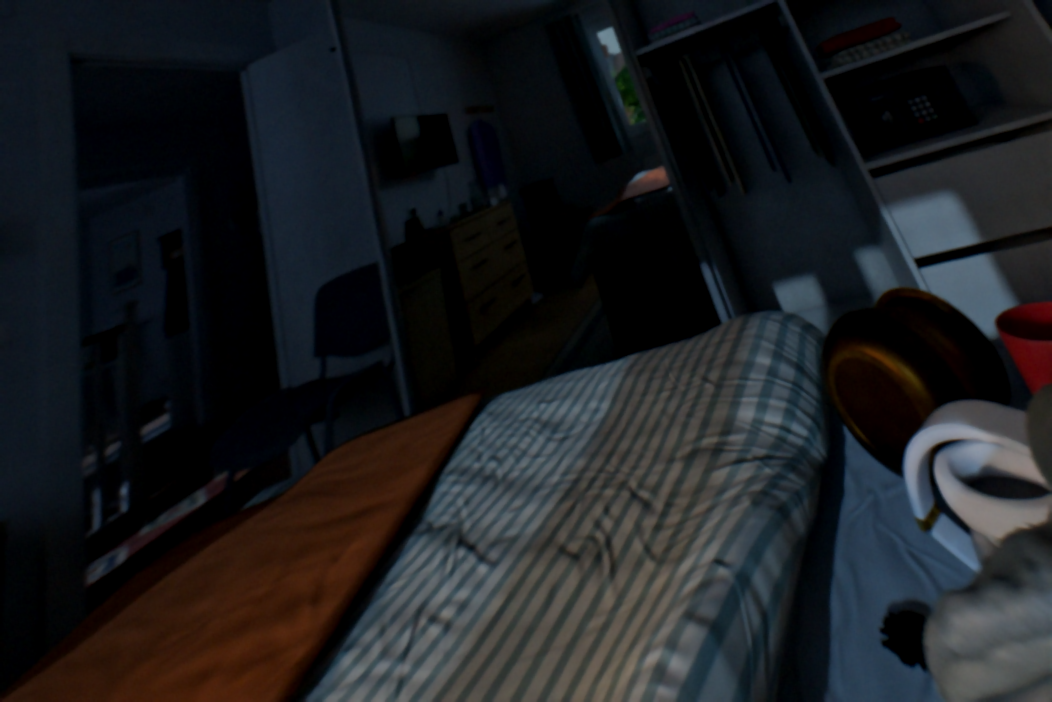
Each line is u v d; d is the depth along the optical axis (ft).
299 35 10.554
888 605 1.349
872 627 1.314
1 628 5.303
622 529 1.551
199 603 1.966
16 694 1.791
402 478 2.271
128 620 1.995
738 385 1.965
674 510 1.529
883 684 1.197
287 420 5.912
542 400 2.517
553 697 1.153
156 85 13.089
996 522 1.187
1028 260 4.940
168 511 9.345
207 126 17.212
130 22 8.378
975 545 1.282
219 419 14.461
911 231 5.233
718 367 2.112
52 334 6.269
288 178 9.152
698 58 7.946
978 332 1.785
